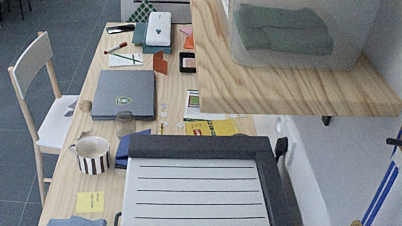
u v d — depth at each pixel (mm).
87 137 1164
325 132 751
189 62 1713
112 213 1019
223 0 574
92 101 1443
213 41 576
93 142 1180
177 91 1535
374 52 560
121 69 1650
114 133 1298
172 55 1781
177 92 1529
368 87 497
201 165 953
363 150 590
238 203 858
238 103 459
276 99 460
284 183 1011
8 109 2576
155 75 1625
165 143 967
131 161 948
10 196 1942
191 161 963
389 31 514
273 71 513
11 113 2541
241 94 461
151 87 1498
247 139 1000
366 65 551
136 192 866
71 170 1139
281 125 1023
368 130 577
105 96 1428
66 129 1740
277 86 482
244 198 872
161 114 1401
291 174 956
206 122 1307
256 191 891
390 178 446
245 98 457
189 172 931
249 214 833
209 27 618
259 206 854
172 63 1719
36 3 4296
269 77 499
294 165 936
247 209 845
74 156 1191
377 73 533
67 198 1047
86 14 4046
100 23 3858
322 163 760
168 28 1842
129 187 877
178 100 1484
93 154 1198
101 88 1471
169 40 1746
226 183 908
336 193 685
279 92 470
